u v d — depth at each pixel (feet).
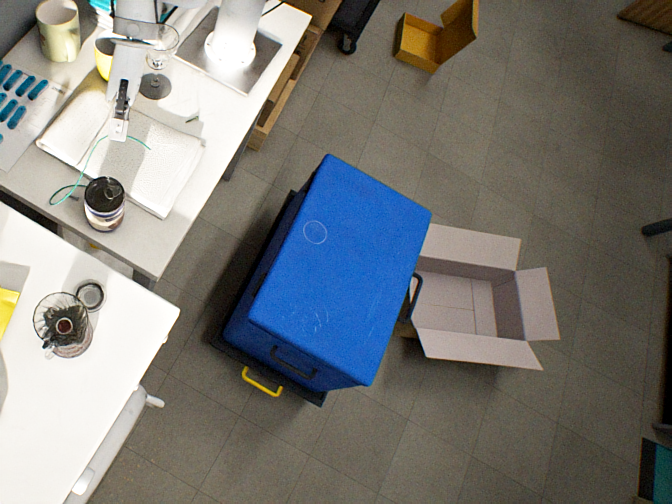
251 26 3.279
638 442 5.170
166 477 5.146
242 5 3.090
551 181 6.662
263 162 6.718
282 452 5.234
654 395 5.389
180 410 5.441
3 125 3.439
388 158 6.775
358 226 4.534
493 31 7.944
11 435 2.457
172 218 3.162
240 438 5.308
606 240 6.262
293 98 7.170
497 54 7.710
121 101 2.519
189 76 3.621
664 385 5.439
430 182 6.625
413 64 7.501
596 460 5.089
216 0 3.963
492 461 5.104
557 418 5.284
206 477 5.141
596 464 5.072
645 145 6.955
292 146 6.828
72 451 2.429
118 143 3.306
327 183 4.716
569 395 5.392
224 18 3.289
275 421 5.376
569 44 7.865
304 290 4.287
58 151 3.254
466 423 5.291
